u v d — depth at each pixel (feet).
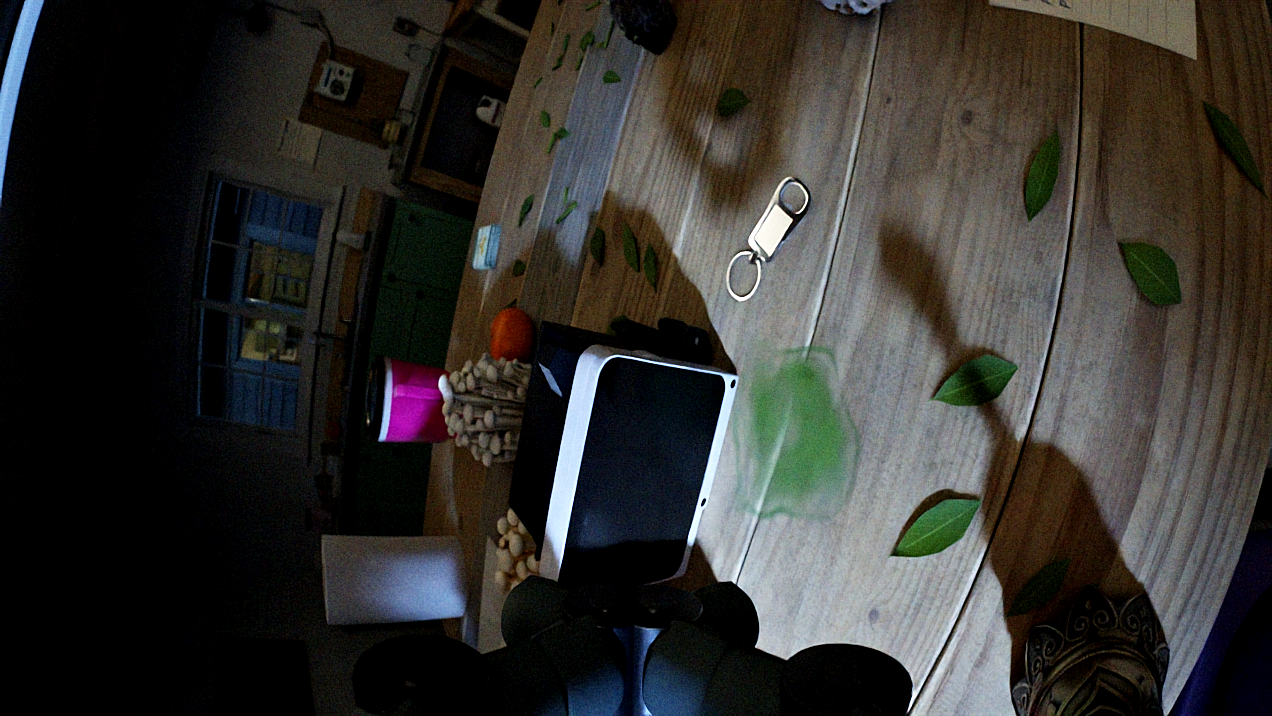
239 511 7.168
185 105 4.973
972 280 0.708
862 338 0.857
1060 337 0.582
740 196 1.132
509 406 1.461
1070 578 0.506
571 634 0.193
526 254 1.988
